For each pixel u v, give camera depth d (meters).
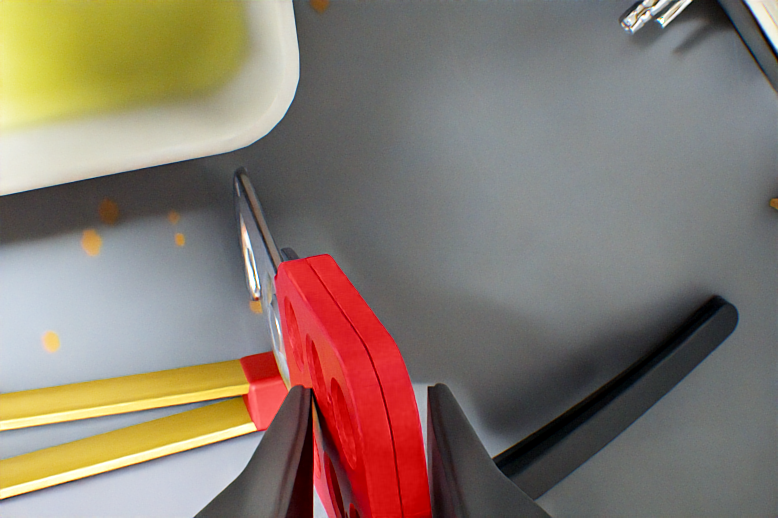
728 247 0.288
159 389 0.247
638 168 0.275
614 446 0.297
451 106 0.257
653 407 0.296
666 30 0.266
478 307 0.274
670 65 0.269
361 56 0.249
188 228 0.250
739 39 0.272
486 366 0.279
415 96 0.255
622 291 0.283
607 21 0.261
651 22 0.264
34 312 0.246
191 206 0.249
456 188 0.264
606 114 0.268
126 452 0.247
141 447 0.248
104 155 0.195
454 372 0.277
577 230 0.275
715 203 0.283
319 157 0.253
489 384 0.281
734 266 0.290
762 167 0.284
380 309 0.267
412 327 0.271
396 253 0.264
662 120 0.272
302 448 0.158
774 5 0.250
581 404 0.279
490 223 0.268
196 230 0.250
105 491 0.263
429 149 0.259
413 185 0.261
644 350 0.290
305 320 0.169
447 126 0.259
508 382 0.282
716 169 0.280
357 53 0.248
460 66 0.255
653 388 0.278
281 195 0.253
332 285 0.171
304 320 0.170
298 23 0.243
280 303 0.192
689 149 0.277
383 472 0.146
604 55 0.264
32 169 0.192
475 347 0.277
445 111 0.257
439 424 0.164
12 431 0.252
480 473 0.149
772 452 0.312
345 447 0.159
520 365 0.282
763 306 0.296
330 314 0.161
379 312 0.268
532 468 0.269
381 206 0.260
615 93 0.267
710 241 0.286
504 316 0.277
